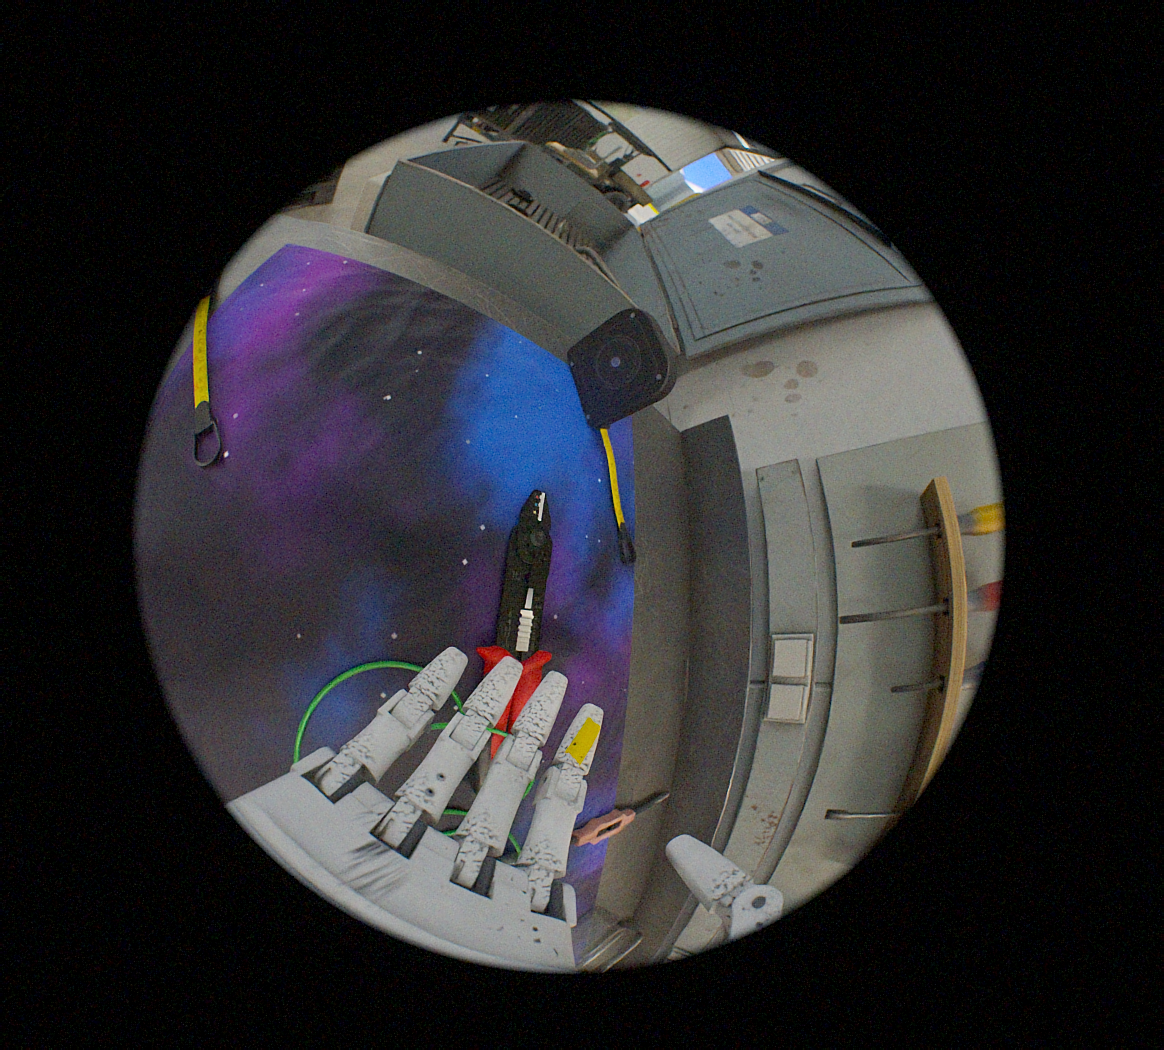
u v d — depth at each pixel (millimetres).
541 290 320
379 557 134
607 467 278
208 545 65
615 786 225
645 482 327
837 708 195
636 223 5514
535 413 224
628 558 280
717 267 385
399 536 143
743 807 217
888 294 136
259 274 59
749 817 204
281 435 98
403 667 130
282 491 99
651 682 286
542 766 177
